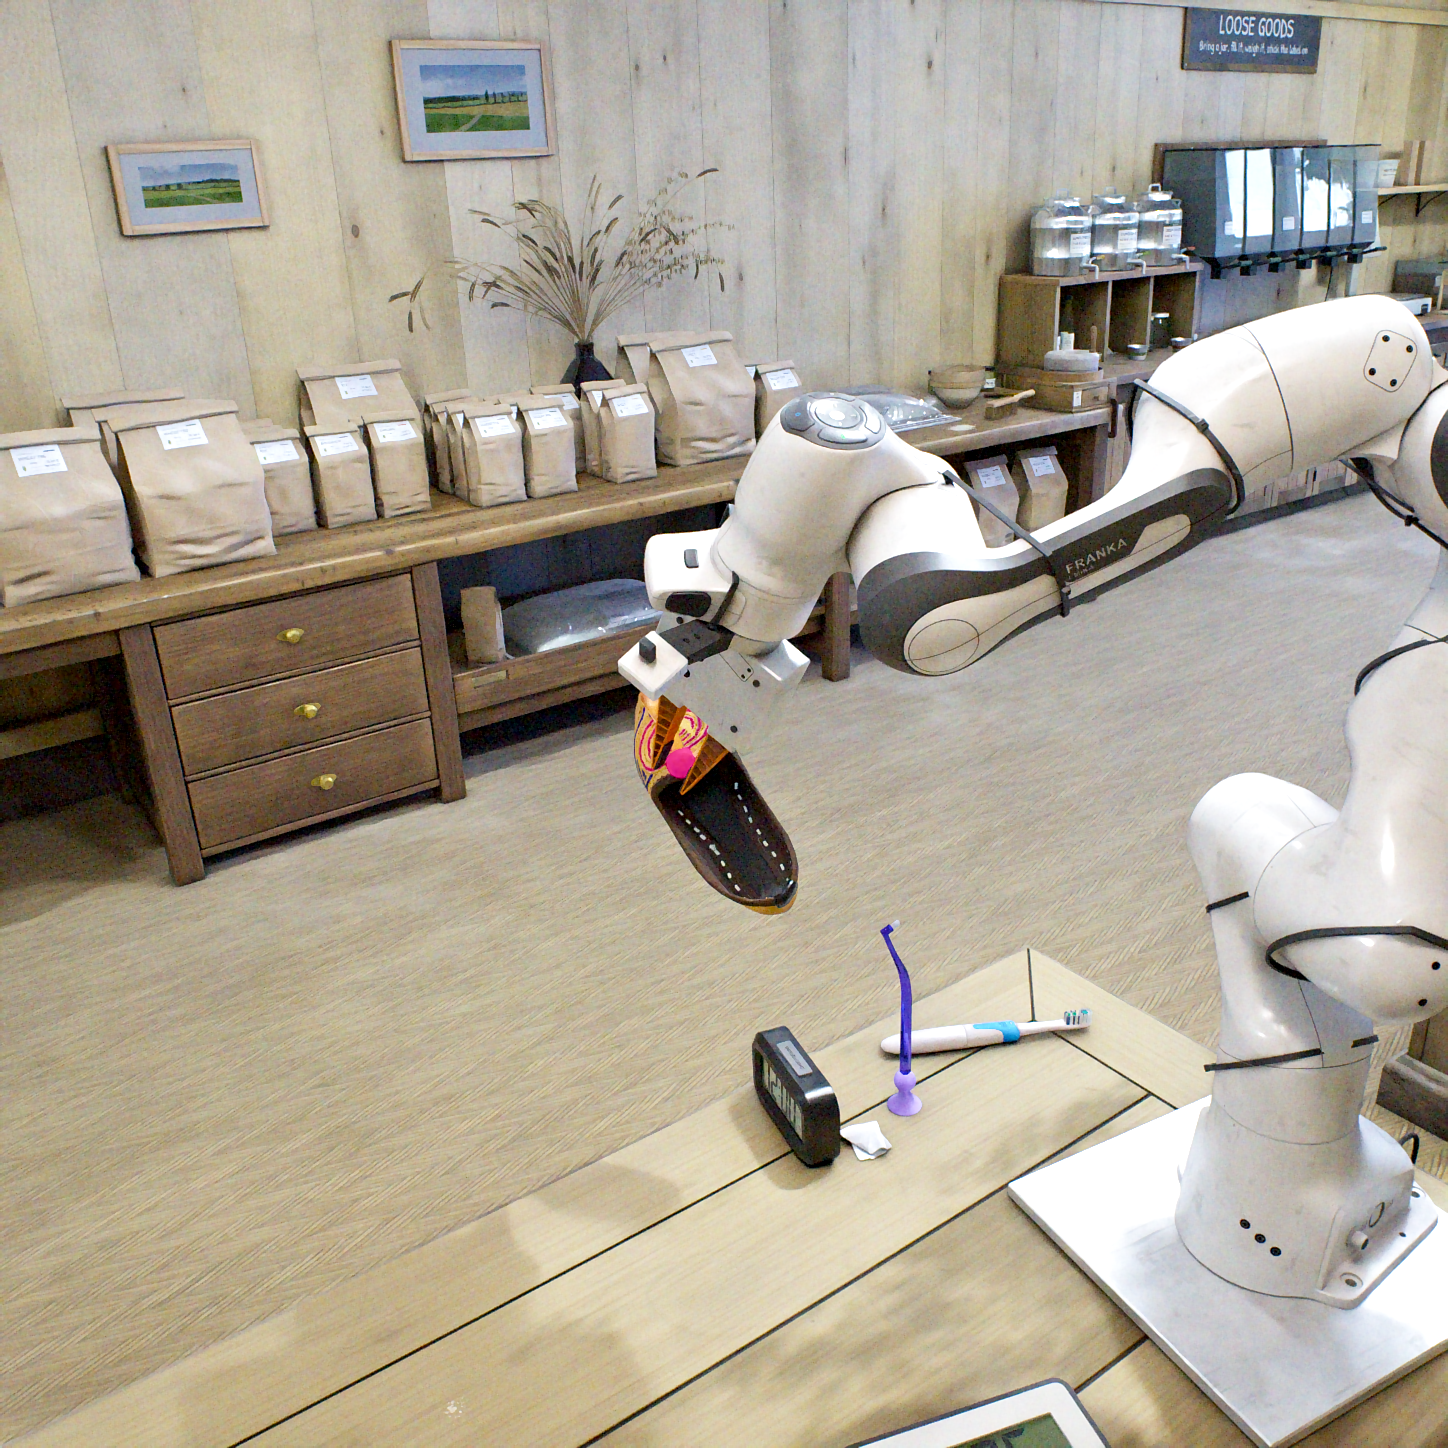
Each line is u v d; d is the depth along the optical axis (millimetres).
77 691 3792
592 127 4192
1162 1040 1350
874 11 4674
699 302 4617
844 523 903
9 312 3406
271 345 3820
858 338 5077
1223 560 5633
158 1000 2888
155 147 3466
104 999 2899
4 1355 2000
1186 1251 1070
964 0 4889
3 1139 2472
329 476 3599
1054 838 3408
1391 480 906
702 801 1177
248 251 3705
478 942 3061
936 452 4432
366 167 3824
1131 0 5355
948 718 4166
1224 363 864
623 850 3447
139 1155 2419
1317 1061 956
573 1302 1067
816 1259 1100
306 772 3471
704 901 3191
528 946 3036
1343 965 862
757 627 959
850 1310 1049
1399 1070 2352
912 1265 1089
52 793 3806
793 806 3642
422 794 3812
